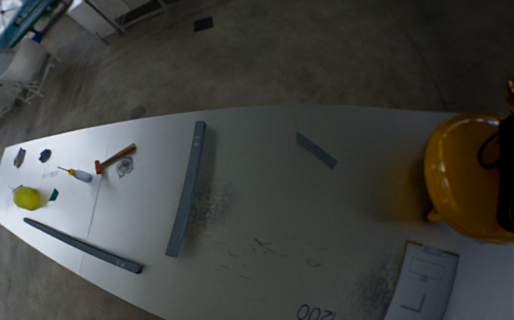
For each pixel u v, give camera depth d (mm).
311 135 521
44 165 1740
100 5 2350
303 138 541
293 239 513
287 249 519
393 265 203
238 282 606
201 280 702
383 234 260
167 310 753
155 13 2316
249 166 682
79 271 1151
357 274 305
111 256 977
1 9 8538
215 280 665
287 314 446
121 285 939
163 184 931
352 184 384
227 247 671
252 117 702
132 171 1074
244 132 718
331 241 411
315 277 420
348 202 389
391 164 261
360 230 335
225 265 657
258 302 533
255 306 535
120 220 1048
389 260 220
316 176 493
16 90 5615
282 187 579
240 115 740
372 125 323
